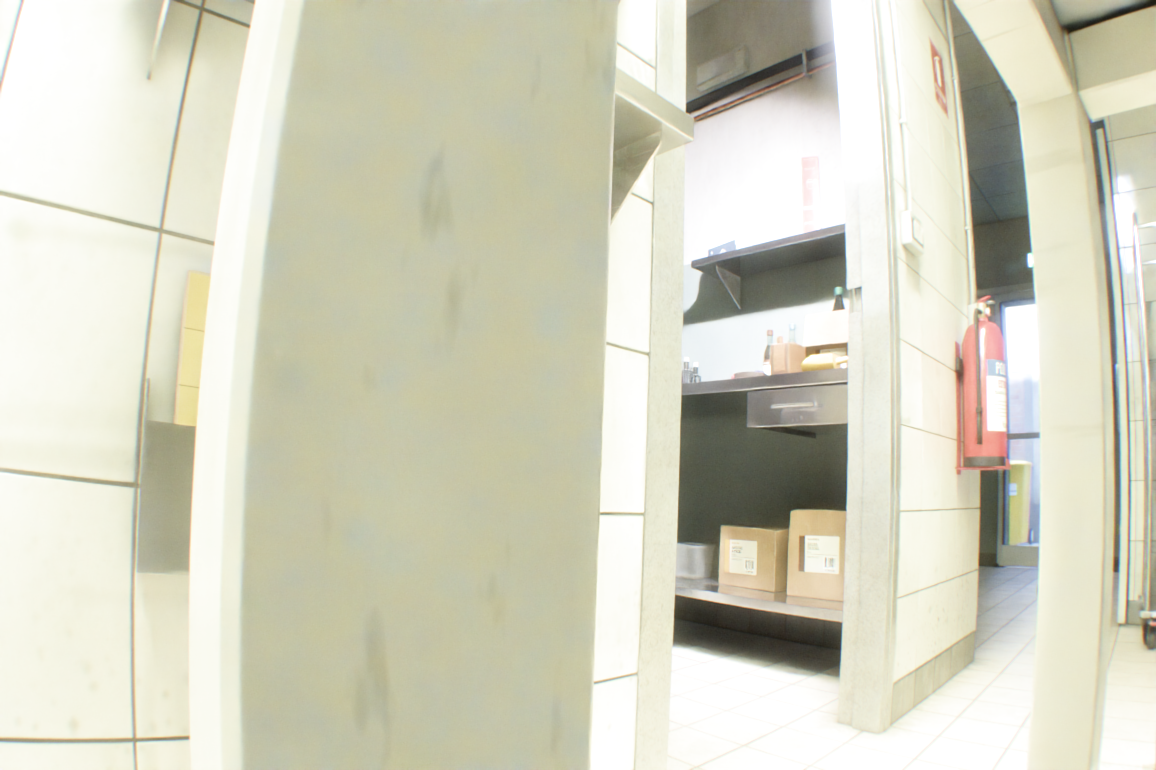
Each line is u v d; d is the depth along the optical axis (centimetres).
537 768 6.1
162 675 53.2
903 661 176.4
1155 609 220.5
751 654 257.7
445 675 5.6
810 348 244.3
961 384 225.6
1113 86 29.3
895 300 178.1
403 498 5.5
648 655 99.7
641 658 98.6
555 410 6.5
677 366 107.8
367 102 5.4
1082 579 29.0
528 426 6.3
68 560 47.9
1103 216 506.9
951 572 210.9
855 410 181.6
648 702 99.3
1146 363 229.5
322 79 5.1
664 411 104.7
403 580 5.4
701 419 335.7
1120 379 279.0
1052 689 29.5
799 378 227.3
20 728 42.9
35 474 46.3
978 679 207.3
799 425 226.8
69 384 48.9
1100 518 28.6
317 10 5.1
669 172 108.7
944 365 211.3
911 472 182.9
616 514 97.2
